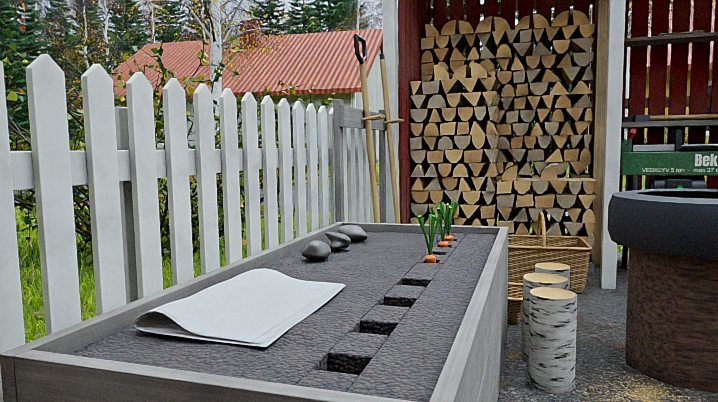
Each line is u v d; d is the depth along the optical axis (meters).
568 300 1.627
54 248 1.010
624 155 2.998
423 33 3.715
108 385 0.789
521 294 2.472
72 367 0.807
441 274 1.452
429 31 3.550
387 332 1.066
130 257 1.270
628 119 3.469
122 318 1.069
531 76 3.398
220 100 1.555
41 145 0.980
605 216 2.798
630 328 1.831
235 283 1.242
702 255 1.565
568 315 1.633
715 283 1.608
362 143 2.810
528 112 3.426
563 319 1.628
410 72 3.358
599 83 3.249
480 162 3.337
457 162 3.298
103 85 1.118
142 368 0.788
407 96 3.282
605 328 2.221
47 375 0.825
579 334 2.160
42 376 0.828
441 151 3.276
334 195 2.427
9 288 0.924
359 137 2.760
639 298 1.784
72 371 0.808
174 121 1.340
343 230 1.977
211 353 0.931
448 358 0.808
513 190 3.455
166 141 1.330
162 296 1.184
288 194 1.971
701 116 3.200
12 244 0.928
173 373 0.768
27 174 0.973
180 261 1.372
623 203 1.754
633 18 3.464
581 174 3.399
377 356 0.889
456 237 2.038
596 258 3.354
